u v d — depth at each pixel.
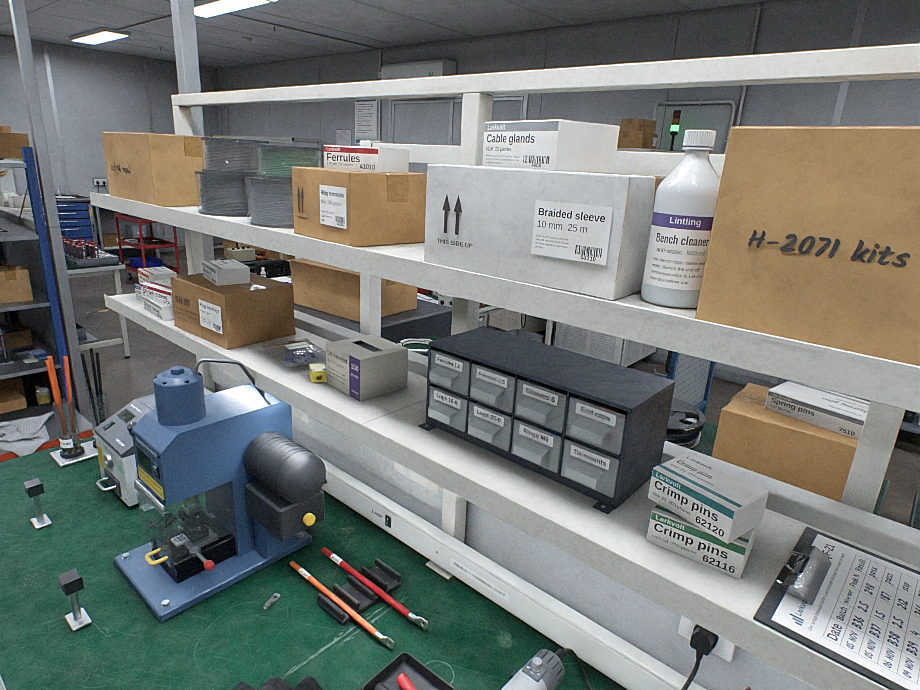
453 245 0.792
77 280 7.448
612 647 1.002
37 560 1.260
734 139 0.537
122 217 7.241
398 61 6.895
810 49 4.211
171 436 1.100
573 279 0.690
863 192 0.477
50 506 1.448
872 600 0.637
